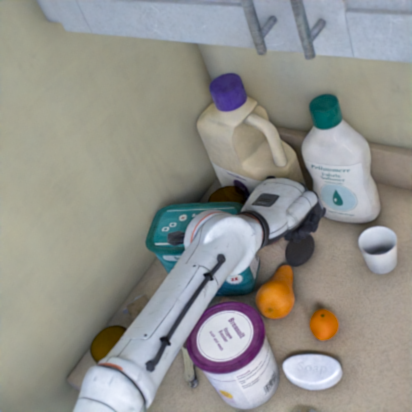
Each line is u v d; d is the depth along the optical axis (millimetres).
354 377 1069
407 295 1141
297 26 684
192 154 1413
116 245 1282
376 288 1170
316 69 1222
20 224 1085
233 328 1034
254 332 1017
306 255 1240
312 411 1034
